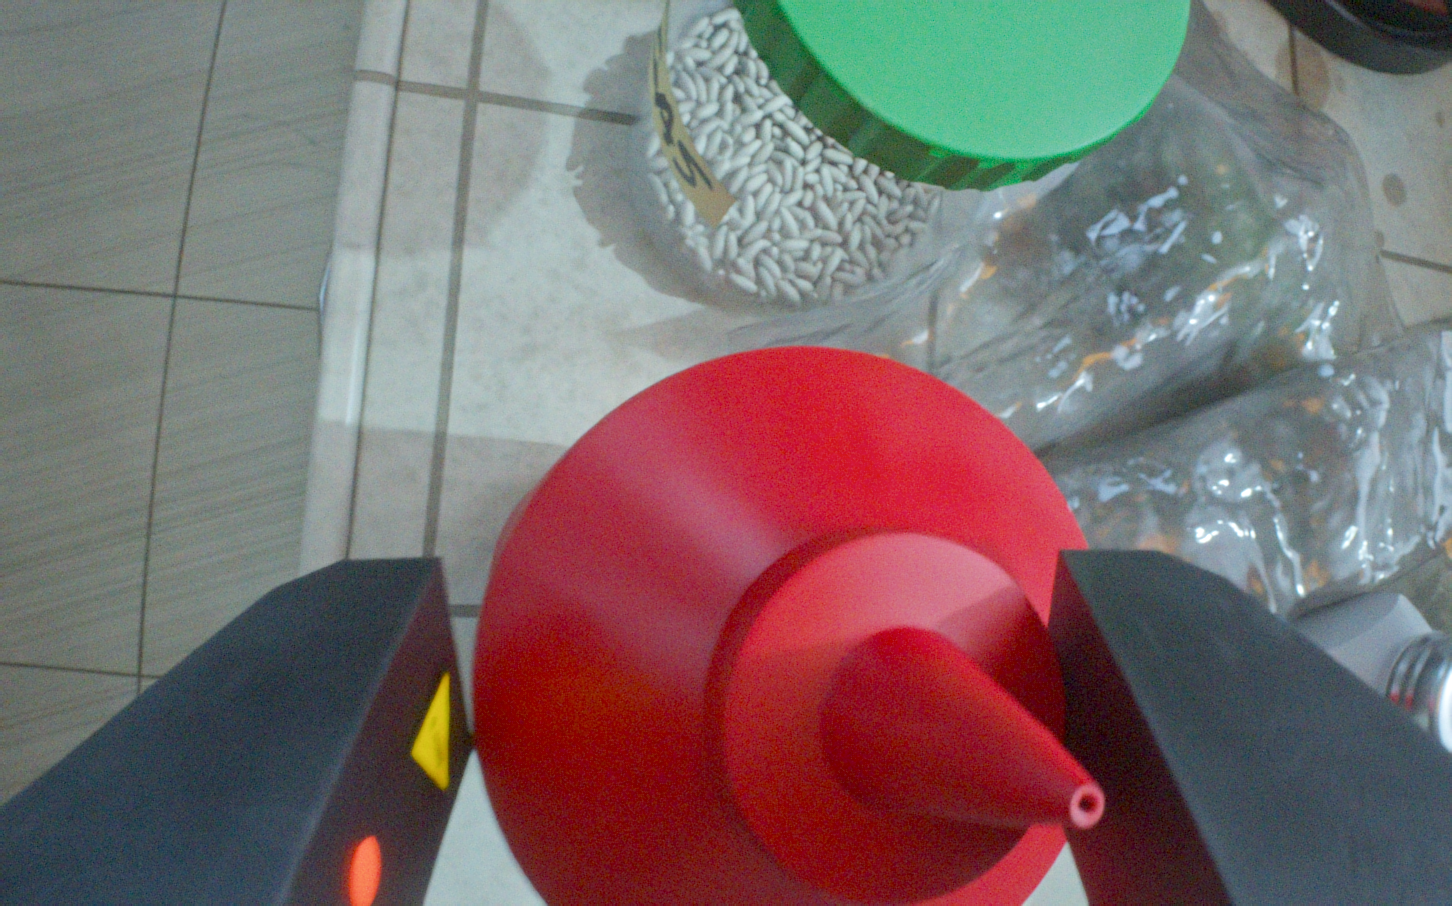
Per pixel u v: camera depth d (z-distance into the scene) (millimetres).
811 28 174
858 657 92
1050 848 121
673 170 252
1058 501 127
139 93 1051
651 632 101
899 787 82
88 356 1021
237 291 1066
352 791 77
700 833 99
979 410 126
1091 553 100
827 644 93
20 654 979
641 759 100
